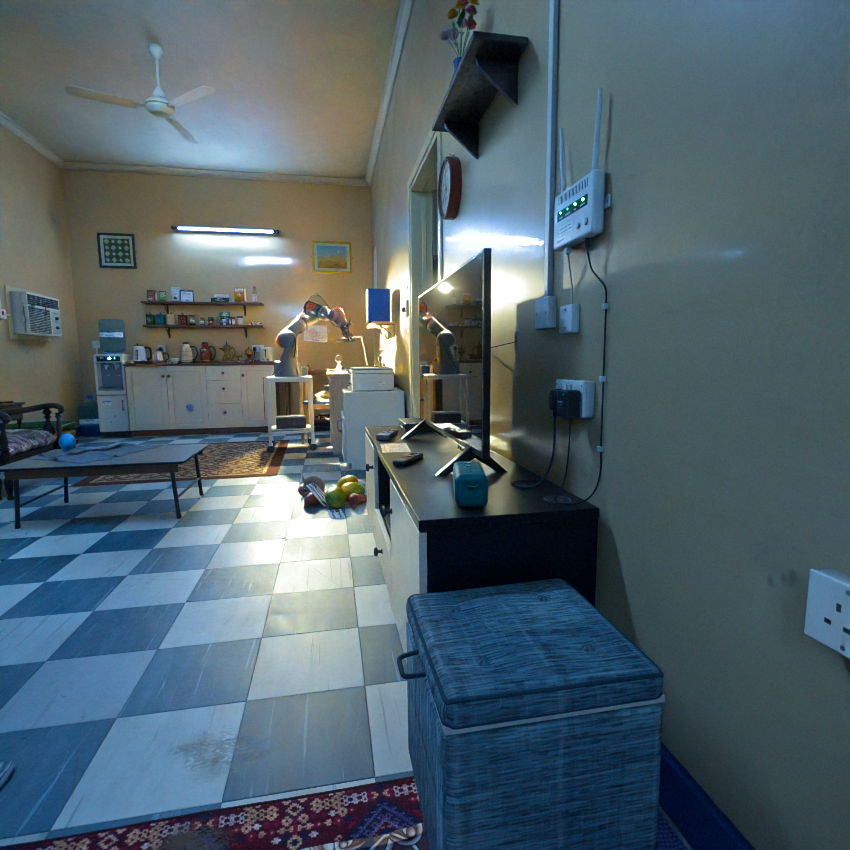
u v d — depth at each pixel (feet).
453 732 2.332
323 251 21.278
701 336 2.723
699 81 2.677
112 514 9.380
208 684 4.379
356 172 20.362
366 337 22.082
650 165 3.099
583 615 3.041
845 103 1.937
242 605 5.804
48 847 2.902
